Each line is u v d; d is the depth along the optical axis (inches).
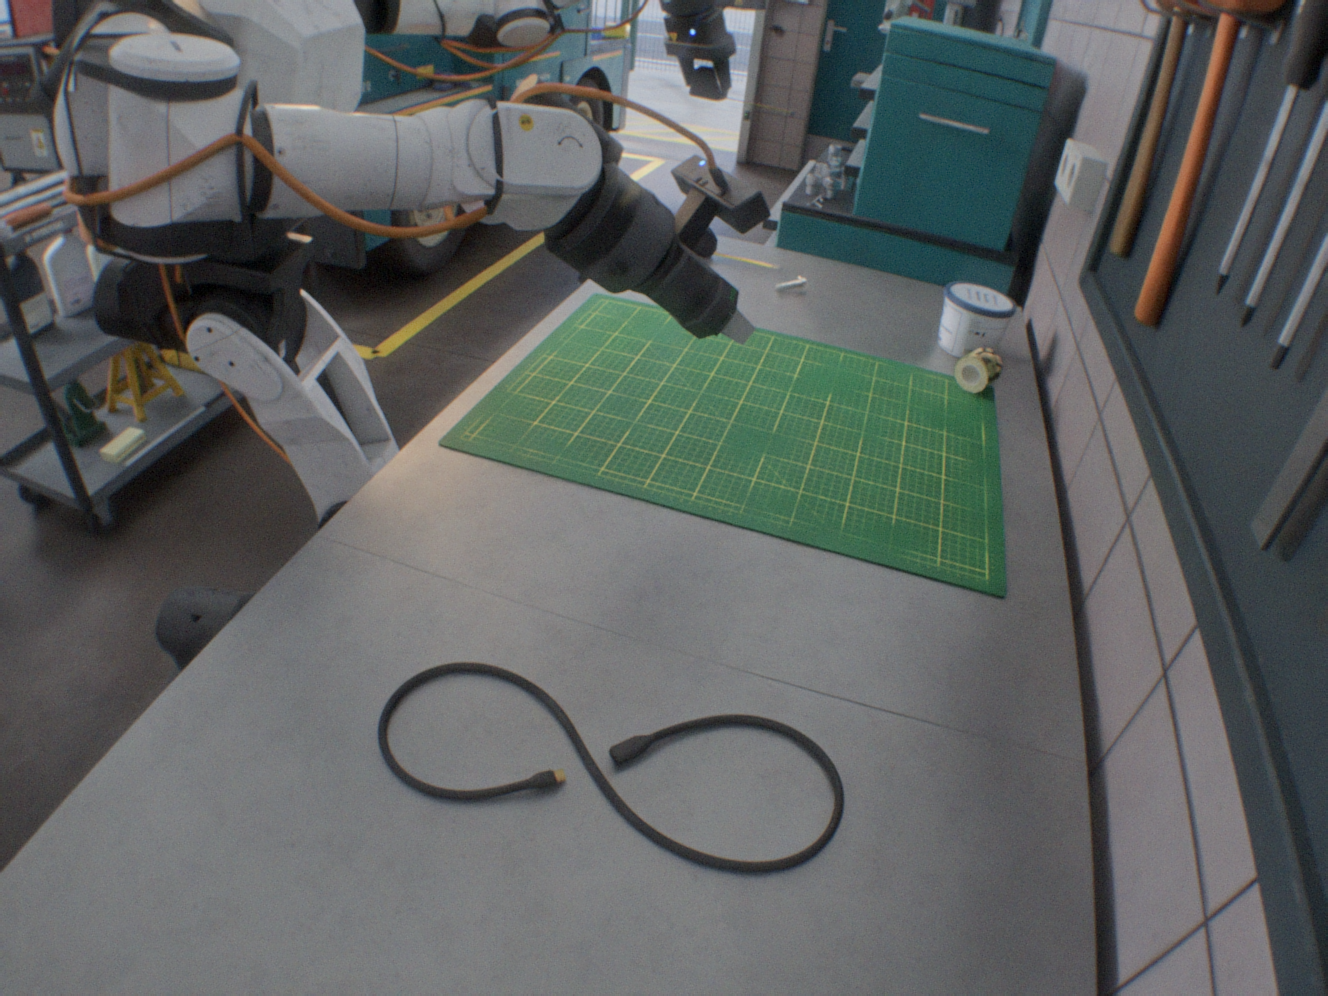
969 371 41.52
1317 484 14.19
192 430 81.39
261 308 36.02
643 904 18.30
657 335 42.36
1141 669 22.28
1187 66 26.10
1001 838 20.40
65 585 67.97
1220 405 19.74
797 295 49.20
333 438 39.75
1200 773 17.01
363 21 37.32
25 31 172.25
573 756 21.57
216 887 16.99
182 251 17.09
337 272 131.62
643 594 26.94
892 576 28.86
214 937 16.00
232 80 15.89
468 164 19.29
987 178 52.06
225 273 33.66
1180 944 15.21
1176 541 19.75
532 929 17.47
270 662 22.79
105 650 62.71
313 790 19.61
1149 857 18.12
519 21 39.51
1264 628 15.08
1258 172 17.63
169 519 77.39
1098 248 34.70
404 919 17.23
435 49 120.56
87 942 15.17
